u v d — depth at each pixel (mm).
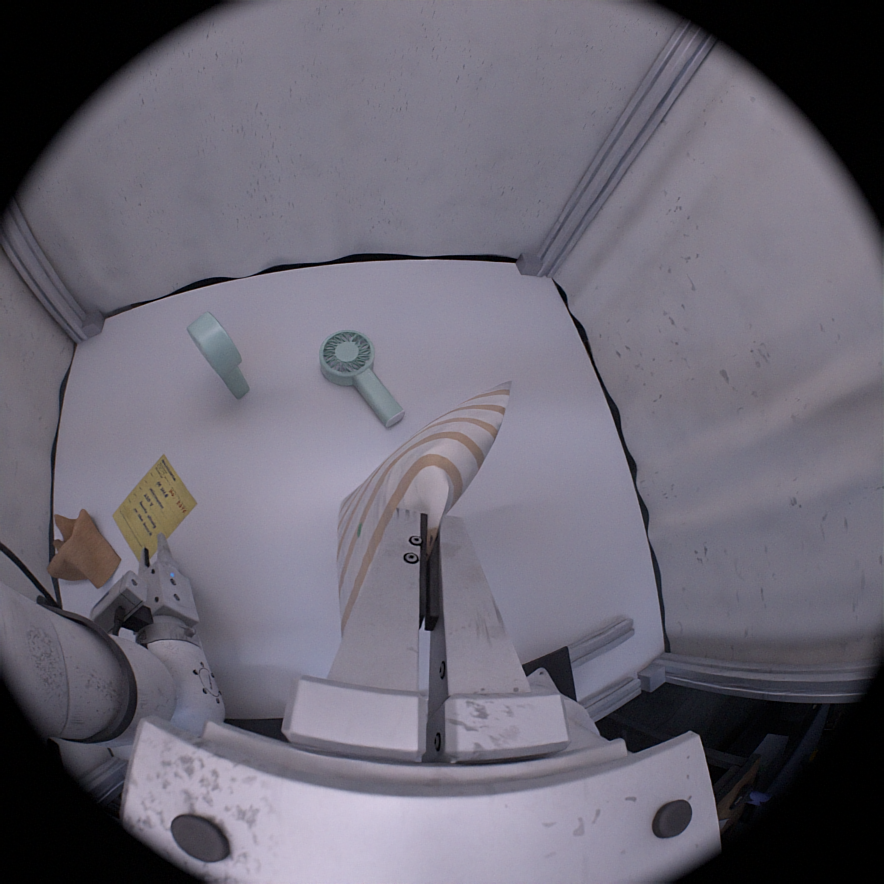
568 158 411
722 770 850
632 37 144
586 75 243
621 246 466
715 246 300
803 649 199
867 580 122
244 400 449
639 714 1152
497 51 211
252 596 374
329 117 284
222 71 149
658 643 467
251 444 434
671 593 475
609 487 535
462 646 56
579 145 381
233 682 326
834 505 192
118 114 113
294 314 508
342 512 266
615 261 493
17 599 51
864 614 112
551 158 417
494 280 623
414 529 86
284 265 560
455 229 555
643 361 499
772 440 286
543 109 315
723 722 1188
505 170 436
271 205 404
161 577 260
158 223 329
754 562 318
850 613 136
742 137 168
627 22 118
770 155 144
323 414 470
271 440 442
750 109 120
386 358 518
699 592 414
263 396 457
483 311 589
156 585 252
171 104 159
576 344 618
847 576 157
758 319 280
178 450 404
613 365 568
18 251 134
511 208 530
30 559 224
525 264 620
